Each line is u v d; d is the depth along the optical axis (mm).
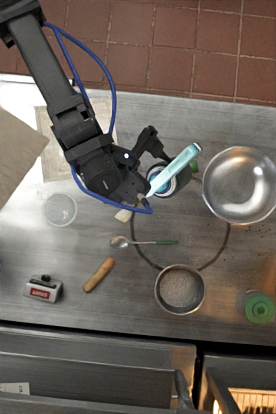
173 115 1589
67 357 1321
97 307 1575
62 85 1161
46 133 1585
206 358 1552
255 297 1446
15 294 1575
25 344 1402
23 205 1581
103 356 1366
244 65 2481
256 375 1537
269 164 1535
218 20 2486
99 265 1577
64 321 1574
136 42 2483
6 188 1580
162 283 1563
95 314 1574
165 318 1574
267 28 2486
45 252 1578
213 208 1541
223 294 1577
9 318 1573
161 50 2482
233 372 1551
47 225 1580
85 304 1575
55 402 1071
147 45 2484
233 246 1580
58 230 1579
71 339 1520
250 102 2477
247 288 1577
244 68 2480
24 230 1579
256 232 1581
